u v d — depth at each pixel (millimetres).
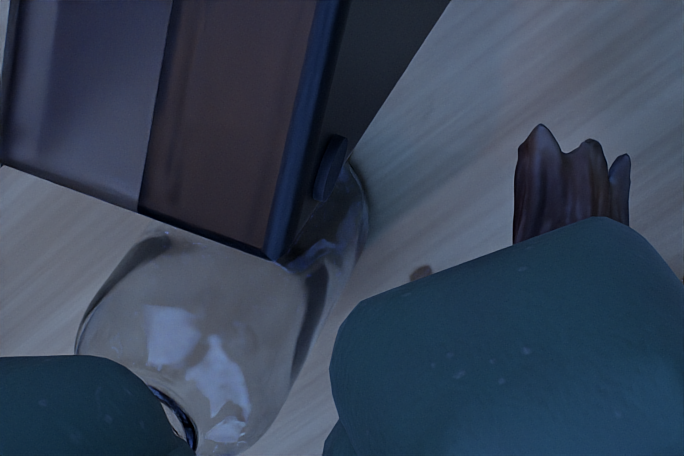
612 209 309
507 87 344
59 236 393
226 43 189
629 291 71
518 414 68
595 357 69
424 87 349
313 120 192
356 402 73
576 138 345
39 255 397
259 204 198
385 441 70
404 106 352
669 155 342
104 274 395
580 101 341
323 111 192
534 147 300
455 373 69
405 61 238
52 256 396
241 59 189
